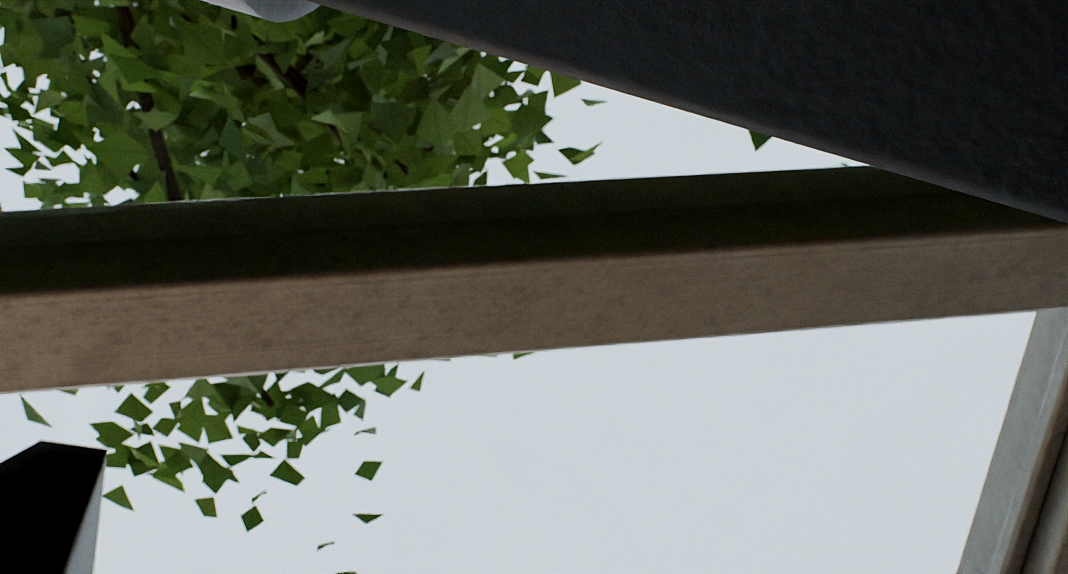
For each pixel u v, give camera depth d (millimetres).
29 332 1012
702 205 1143
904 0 100
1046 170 101
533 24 104
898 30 100
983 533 1342
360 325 1068
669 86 103
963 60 100
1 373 1016
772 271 1135
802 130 103
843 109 102
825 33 101
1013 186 102
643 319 1122
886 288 1164
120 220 1055
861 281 1157
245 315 1045
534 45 104
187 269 1034
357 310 1064
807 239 1135
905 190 1185
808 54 101
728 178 1167
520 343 1104
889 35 100
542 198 1125
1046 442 1274
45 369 1023
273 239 1062
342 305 1060
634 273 1107
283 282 1044
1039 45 99
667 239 1115
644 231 1117
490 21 104
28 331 1011
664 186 1151
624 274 1106
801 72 102
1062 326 1274
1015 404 1311
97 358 1029
